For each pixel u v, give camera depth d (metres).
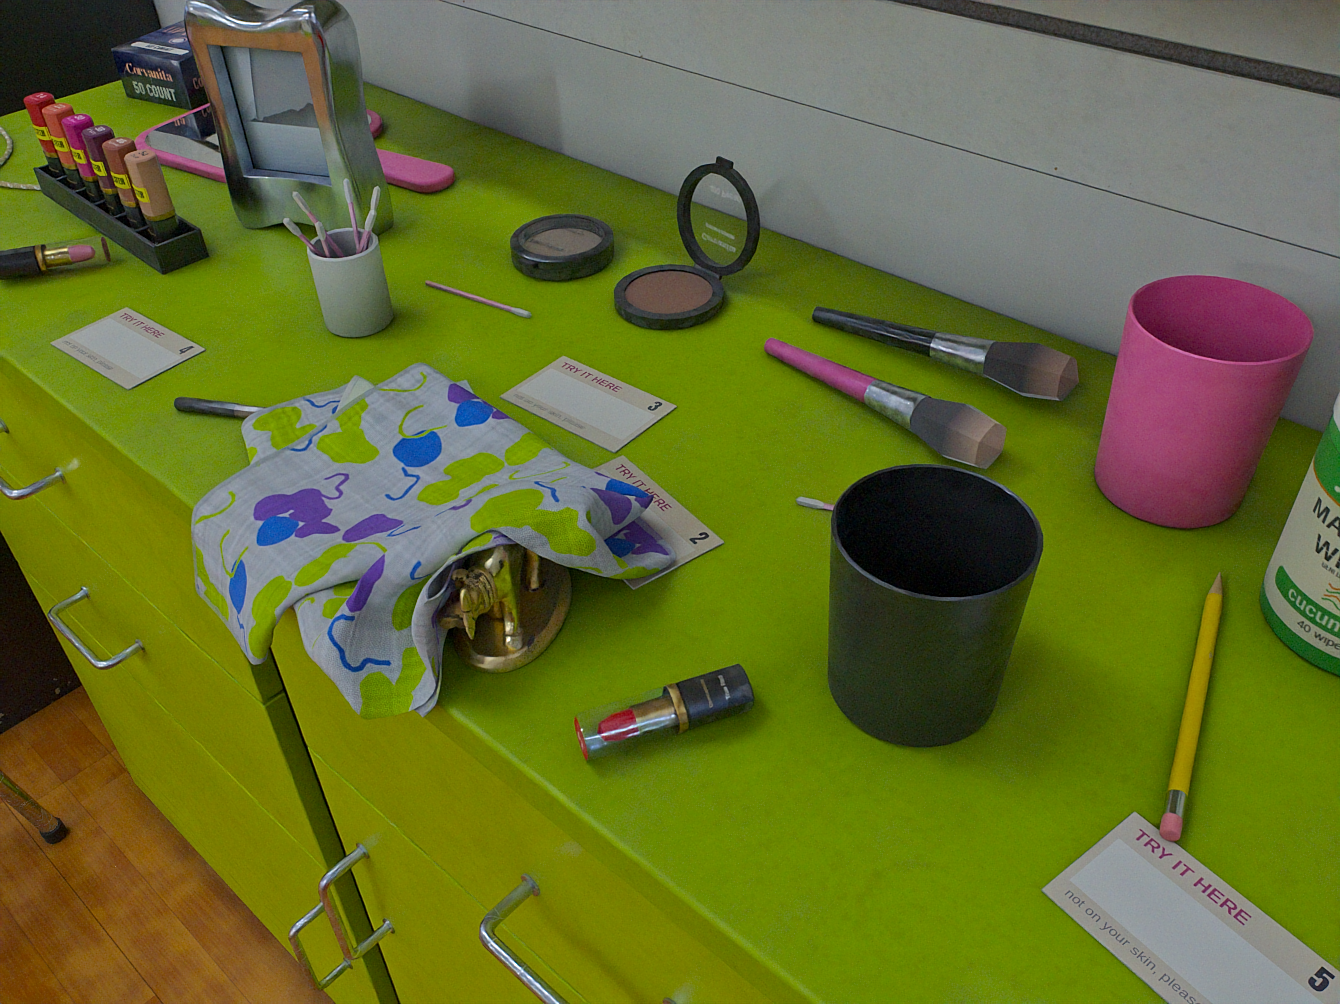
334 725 0.676
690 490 0.606
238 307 0.769
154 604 0.846
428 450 0.625
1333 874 0.424
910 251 0.761
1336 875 0.423
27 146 0.994
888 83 0.709
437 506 0.581
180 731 1.035
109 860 1.394
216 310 0.767
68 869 1.386
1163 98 0.602
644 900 0.483
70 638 0.963
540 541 0.495
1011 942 0.407
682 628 0.530
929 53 0.680
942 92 0.687
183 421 0.669
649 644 0.523
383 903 0.821
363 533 0.574
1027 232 0.695
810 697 0.496
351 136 0.793
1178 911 0.413
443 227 0.850
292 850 0.954
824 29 0.721
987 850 0.436
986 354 0.659
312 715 0.699
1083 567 0.552
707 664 0.512
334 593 0.538
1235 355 0.575
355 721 0.643
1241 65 0.581
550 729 0.487
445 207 0.876
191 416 0.673
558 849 0.523
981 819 0.446
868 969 0.401
